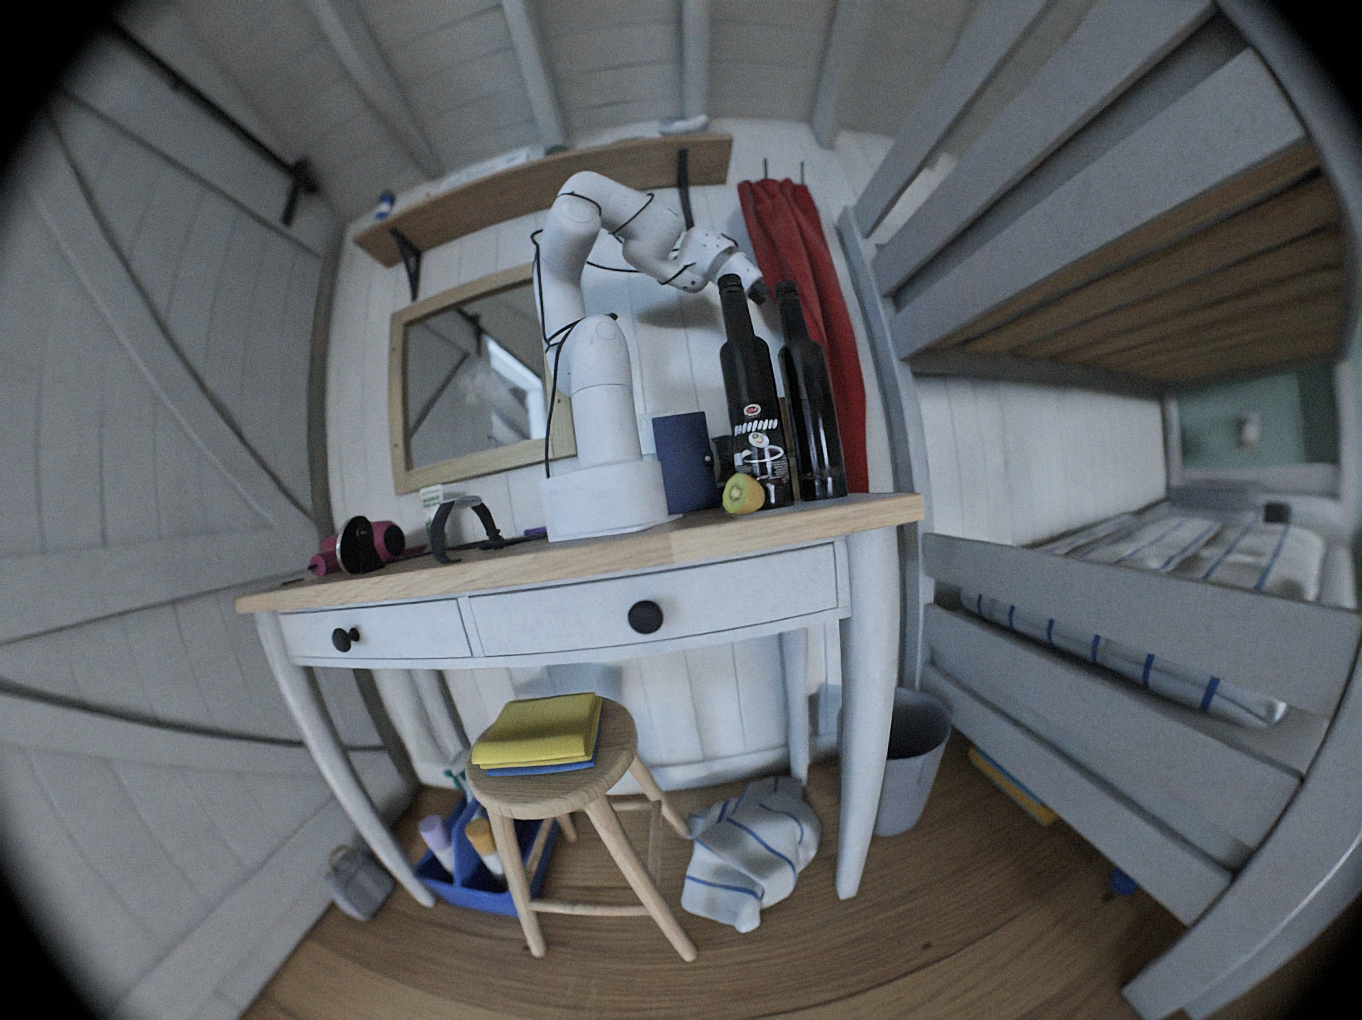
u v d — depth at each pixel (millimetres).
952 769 608
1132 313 322
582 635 329
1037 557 371
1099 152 120
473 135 516
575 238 355
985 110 454
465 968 257
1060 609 330
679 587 329
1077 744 285
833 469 376
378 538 444
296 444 529
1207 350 343
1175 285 208
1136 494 798
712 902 415
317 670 512
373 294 623
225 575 324
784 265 594
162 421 199
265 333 399
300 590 270
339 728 521
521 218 633
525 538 450
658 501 391
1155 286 223
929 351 659
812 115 599
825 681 770
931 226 405
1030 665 380
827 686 768
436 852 404
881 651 332
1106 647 288
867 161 653
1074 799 249
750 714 763
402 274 624
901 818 484
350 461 662
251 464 398
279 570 456
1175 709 177
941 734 532
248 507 397
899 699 658
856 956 278
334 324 619
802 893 425
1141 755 172
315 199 436
